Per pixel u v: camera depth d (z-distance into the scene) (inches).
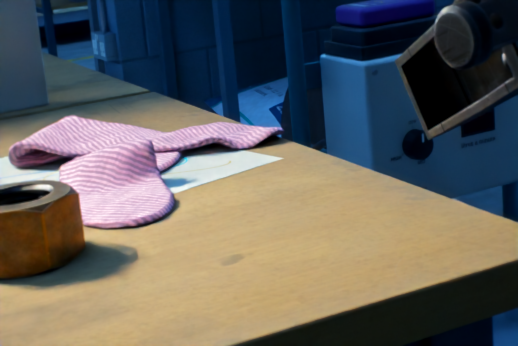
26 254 22.65
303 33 157.23
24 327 20.10
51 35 227.71
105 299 21.08
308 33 157.58
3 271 22.69
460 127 51.62
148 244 24.09
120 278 22.14
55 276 22.65
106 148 28.90
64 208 23.19
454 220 23.62
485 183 52.88
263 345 18.70
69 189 23.58
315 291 20.41
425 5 50.65
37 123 38.43
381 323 19.76
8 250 22.59
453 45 8.75
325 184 27.33
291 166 29.35
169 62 145.57
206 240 23.96
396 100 49.71
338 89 51.21
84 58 280.26
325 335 19.25
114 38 145.52
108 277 22.27
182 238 24.27
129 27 145.10
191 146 31.44
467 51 8.64
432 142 50.05
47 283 22.28
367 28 49.34
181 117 37.00
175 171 30.00
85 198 27.41
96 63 175.41
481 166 52.59
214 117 36.47
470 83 12.21
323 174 28.26
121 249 23.94
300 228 24.13
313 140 59.84
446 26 8.75
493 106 11.54
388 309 19.78
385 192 26.15
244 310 19.85
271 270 21.73
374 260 21.71
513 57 9.65
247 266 22.09
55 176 30.77
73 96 42.94
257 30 153.75
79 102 41.56
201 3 149.22
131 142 28.78
